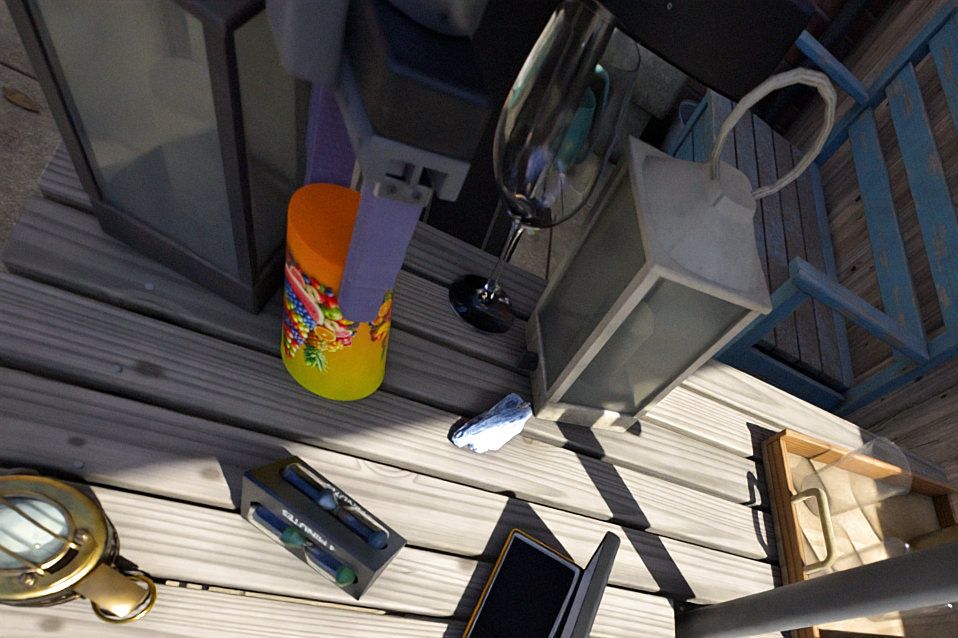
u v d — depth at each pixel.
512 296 0.509
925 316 1.334
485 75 0.677
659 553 0.505
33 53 0.253
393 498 0.393
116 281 0.345
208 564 0.324
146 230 0.336
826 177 1.770
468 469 0.431
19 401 0.303
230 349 0.368
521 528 0.439
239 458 0.350
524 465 0.459
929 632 0.676
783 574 0.577
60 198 0.348
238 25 0.224
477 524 0.421
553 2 0.602
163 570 0.312
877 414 1.406
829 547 0.529
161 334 0.349
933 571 0.301
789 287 1.070
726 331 0.387
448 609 0.389
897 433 1.341
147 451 0.326
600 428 0.511
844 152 1.712
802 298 1.068
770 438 0.617
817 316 1.411
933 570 0.301
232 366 0.365
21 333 0.312
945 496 0.769
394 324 0.444
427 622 0.379
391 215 0.242
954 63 1.314
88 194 0.323
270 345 0.383
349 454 0.402
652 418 0.558
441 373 0.445
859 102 1.541
